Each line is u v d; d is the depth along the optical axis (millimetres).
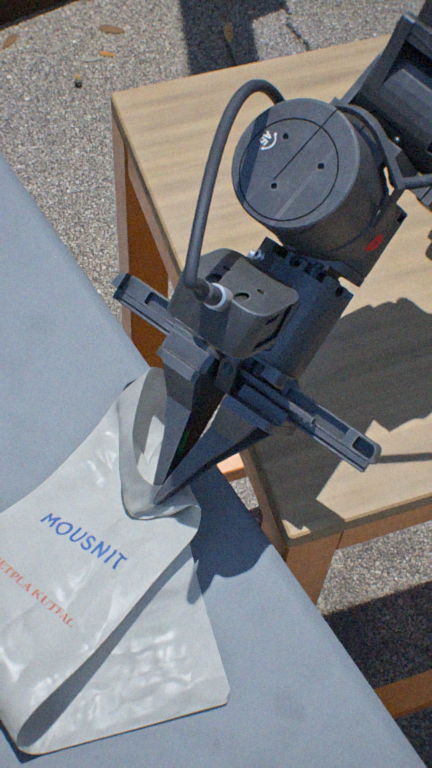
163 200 738
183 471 585
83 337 683
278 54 1891
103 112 1801
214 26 1920
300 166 496
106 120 1792
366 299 704
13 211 732
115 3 1939
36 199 1699
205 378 575
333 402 663
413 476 639
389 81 546
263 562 611
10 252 714
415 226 737
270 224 498
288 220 495
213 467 642
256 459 644
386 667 1343
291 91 797
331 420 572
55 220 1679
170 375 573
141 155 758
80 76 1828
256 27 1924
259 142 506
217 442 576
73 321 689
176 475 587
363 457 562
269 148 503
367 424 656
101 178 1727
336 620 1371
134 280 605
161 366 1060
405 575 1406
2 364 670
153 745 557
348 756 559
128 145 772
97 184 1720
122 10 1930
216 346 495
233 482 1463
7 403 656
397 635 1365
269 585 604
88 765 551
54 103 1806
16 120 1783
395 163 511
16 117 1786
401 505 632
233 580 605
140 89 791
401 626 1371
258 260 566
